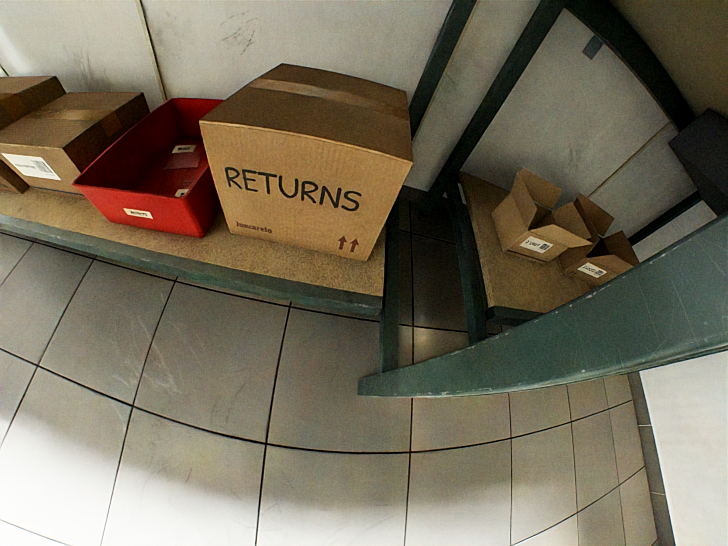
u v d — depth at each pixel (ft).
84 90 1.337
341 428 1.525
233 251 1.314
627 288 0.220
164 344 1.424
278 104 0.885
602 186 2.213
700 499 1.052
